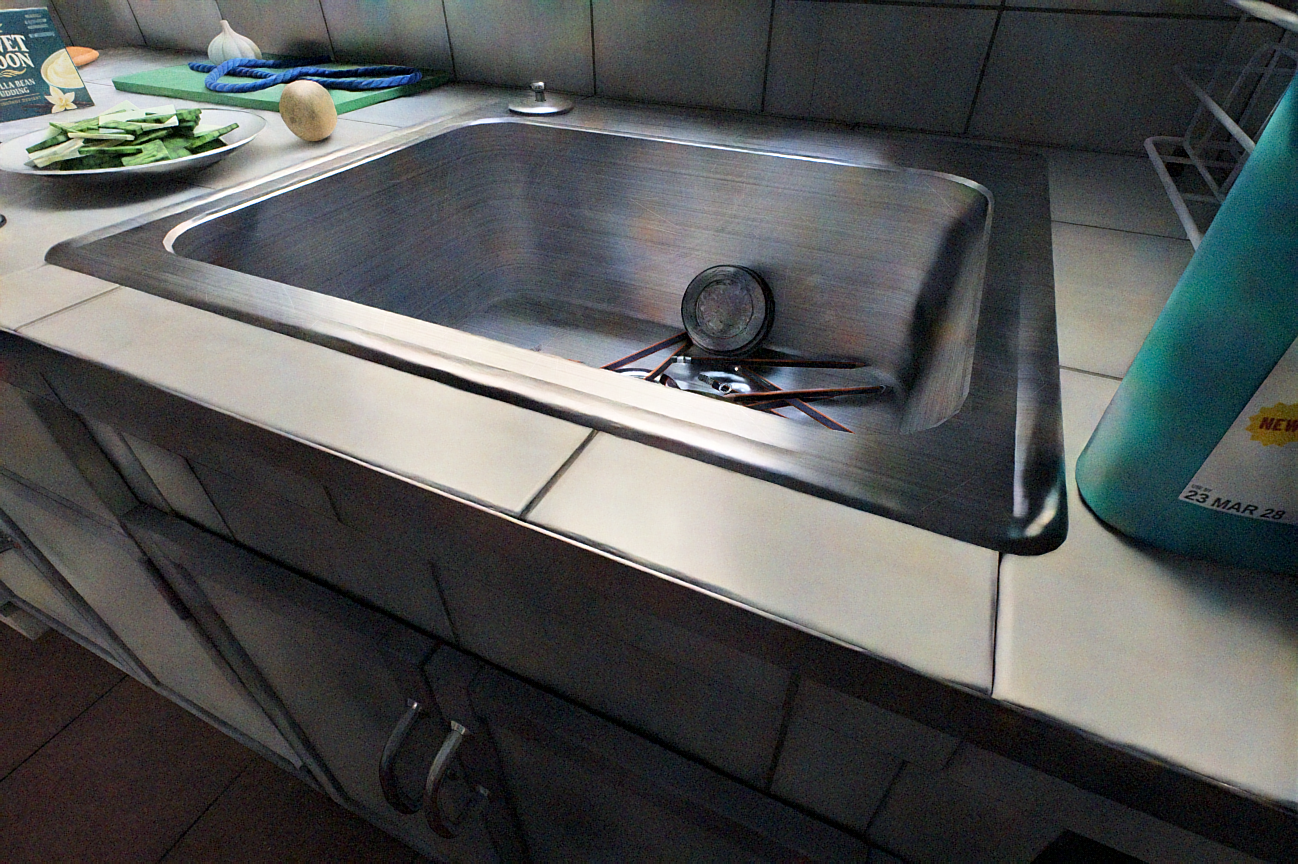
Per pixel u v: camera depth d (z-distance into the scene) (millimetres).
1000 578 202
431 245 623
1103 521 217
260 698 632
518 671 382
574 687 361
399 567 368
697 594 195
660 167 600
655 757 341
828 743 282
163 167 462
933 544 209
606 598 221
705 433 247
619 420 254
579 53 716
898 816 289
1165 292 350
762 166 561
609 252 672
